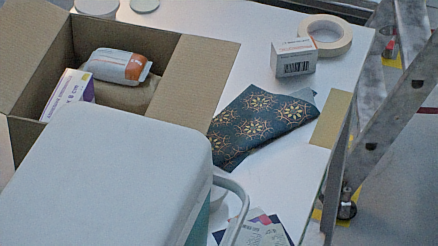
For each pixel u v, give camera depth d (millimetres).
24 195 1401
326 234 2666
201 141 1489
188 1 2304
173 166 1449
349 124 2393
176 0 2305
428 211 3036
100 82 1981
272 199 1866
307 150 1962
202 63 1898
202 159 1466
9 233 1350
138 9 2267
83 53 2070
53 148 1469
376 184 3112
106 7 2206
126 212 1383
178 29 2228
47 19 1969
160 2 2298
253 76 2119
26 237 1346
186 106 1810
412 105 2729
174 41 1980
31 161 1449
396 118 2758
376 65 3074
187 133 1500
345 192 2914
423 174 3149
